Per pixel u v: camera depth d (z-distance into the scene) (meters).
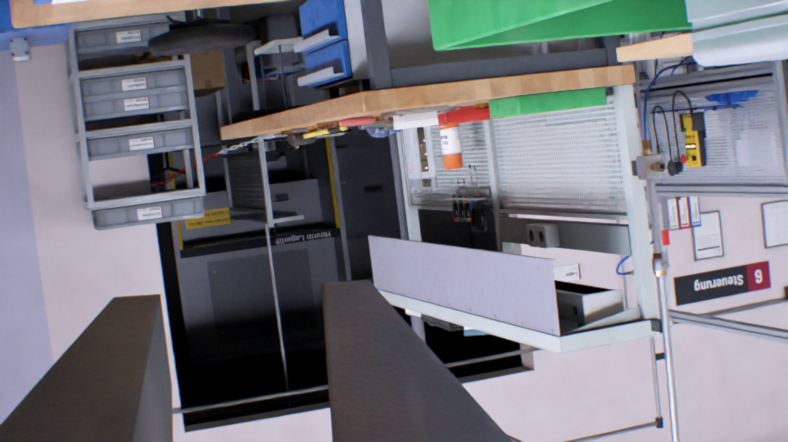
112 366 0.119
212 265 12.222
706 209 8.747
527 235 3.952
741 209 8.836
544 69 3.272
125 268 7.545
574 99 3.330
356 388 0.114
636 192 3.369
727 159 5.255
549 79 3.264
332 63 3.631
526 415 8.357
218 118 10.871
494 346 14.621
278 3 8.411
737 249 8.832
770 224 8.900
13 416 0.110
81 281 7.466
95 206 6.938
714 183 5.380
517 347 13.959
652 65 7.793
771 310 8.933
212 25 3.892
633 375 8.595
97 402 0.113
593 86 3.303
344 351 0.120
